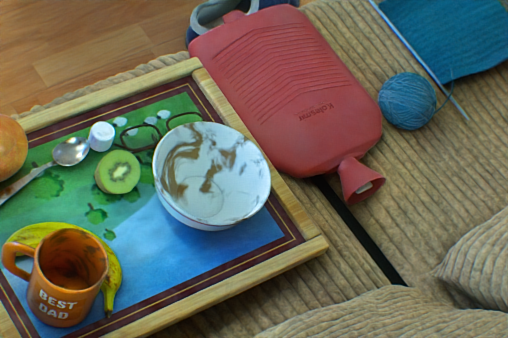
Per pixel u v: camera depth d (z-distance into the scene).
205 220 1.404
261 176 1.479
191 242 1.461
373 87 1.734
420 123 1.684
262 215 1.513
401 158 1.667
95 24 2.244
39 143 1.473
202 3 2.260
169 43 2.264
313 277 1.523
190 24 2.227
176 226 1.467
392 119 1.682
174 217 1.473
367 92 1.680
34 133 1.479
